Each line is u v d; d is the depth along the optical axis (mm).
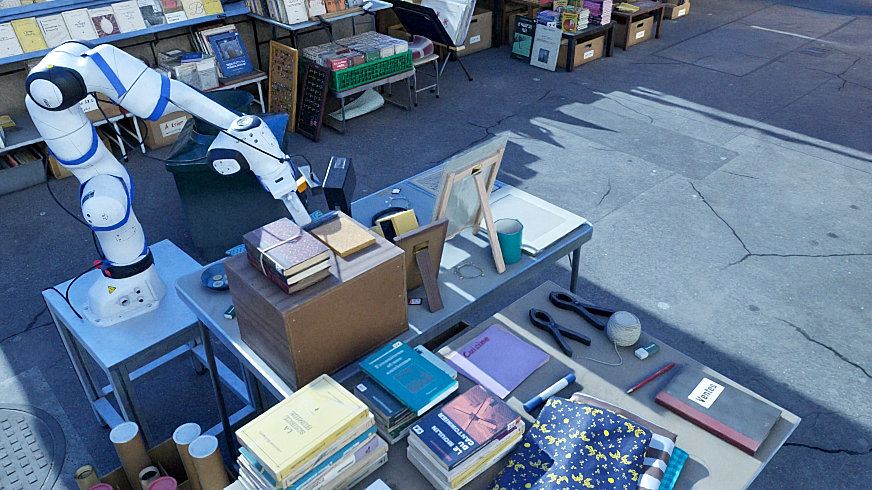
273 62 4243
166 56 4109
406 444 1253
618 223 3259
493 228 1668
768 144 3975
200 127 2742
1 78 3720
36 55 3548
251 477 1115
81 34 3698
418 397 1235
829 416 2217
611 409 1261
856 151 3875
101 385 2398
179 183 2777
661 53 5449
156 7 3934
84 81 1480
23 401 2340
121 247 1758
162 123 4046
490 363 1424
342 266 1365
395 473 1198
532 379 1388
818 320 2626
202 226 2911
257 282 1324
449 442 1159
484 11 5569
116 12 3803
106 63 1467
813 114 4340
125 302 1818
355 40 4302
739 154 3868
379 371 1294
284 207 2952
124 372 1704
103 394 2165
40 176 3705
